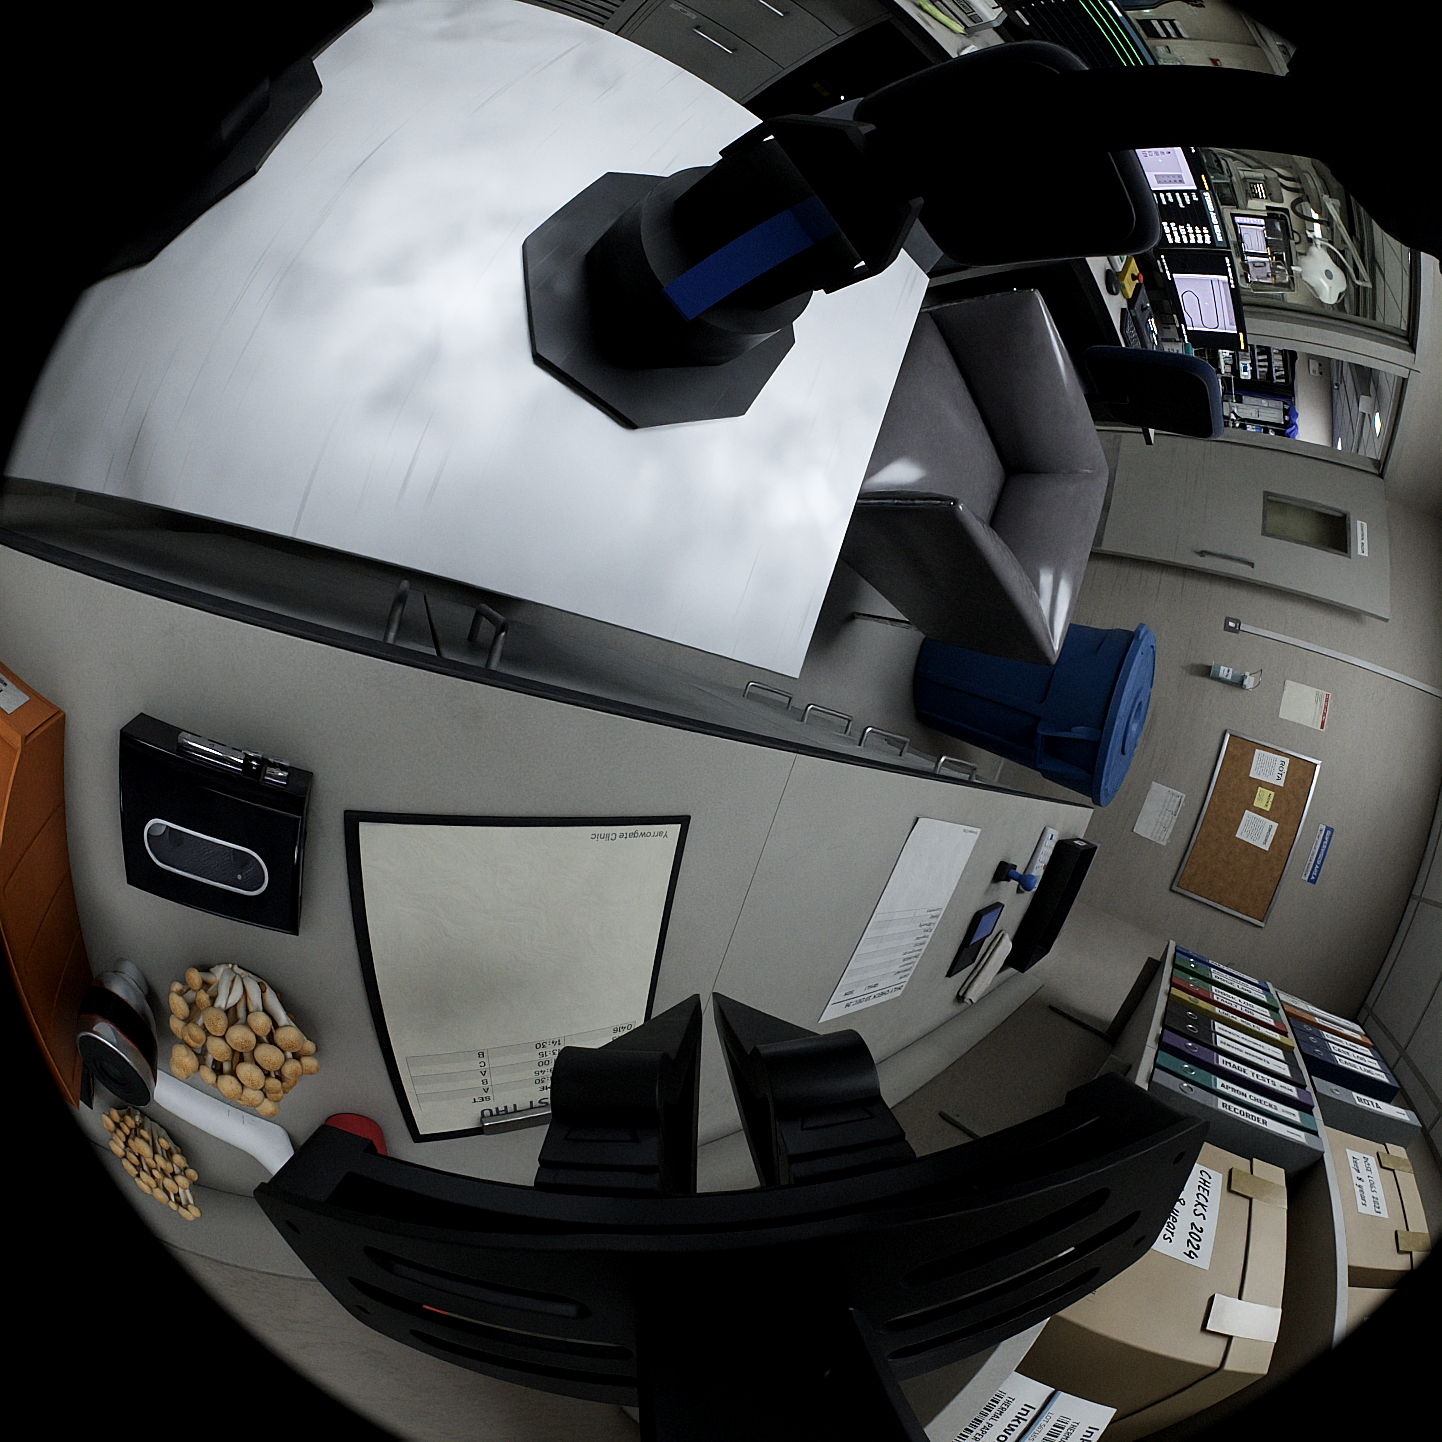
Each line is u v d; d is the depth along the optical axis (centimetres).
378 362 17.0
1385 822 133.0
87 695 6.3
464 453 22.6
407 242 14.3
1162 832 225.3
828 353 36.9
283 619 16.2
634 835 32.2
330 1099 18.4
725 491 35.1
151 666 9.9
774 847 42.4
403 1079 22.5
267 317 10.5
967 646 141.4
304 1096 16.8
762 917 44.0
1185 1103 37.5
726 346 25.3
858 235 17.0
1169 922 210.5
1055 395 101.3
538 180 17.2
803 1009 54.1
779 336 32.5
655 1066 7.3
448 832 23.5
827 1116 6.8
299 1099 16.4
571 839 29.0
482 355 21.0
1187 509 218.7
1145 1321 10.1
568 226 19.7
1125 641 153.0
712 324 22.1
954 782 61.8
